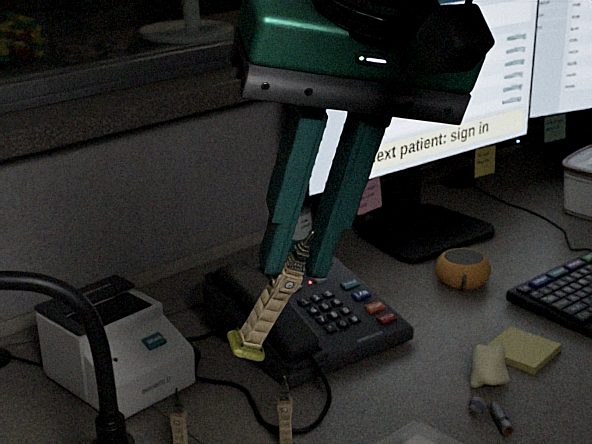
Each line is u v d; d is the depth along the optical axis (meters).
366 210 1.495
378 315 1.271
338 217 0.567
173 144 1.410
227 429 1.092
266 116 1.519
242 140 1.499
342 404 1.136
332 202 0.566
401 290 1.414
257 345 0.622
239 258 1.528
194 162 1.447
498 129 1.635
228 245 1.543
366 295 1.298
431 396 1.149
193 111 1.356
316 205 1.657
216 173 1.482
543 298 1.334
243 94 0.492
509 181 1.840
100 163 1.334
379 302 1.289
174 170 1.425
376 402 1.139
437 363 1.220
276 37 0.475
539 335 1.283
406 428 1.089
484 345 1.170
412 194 1.612
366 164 0.548
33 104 1.272
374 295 1.307
